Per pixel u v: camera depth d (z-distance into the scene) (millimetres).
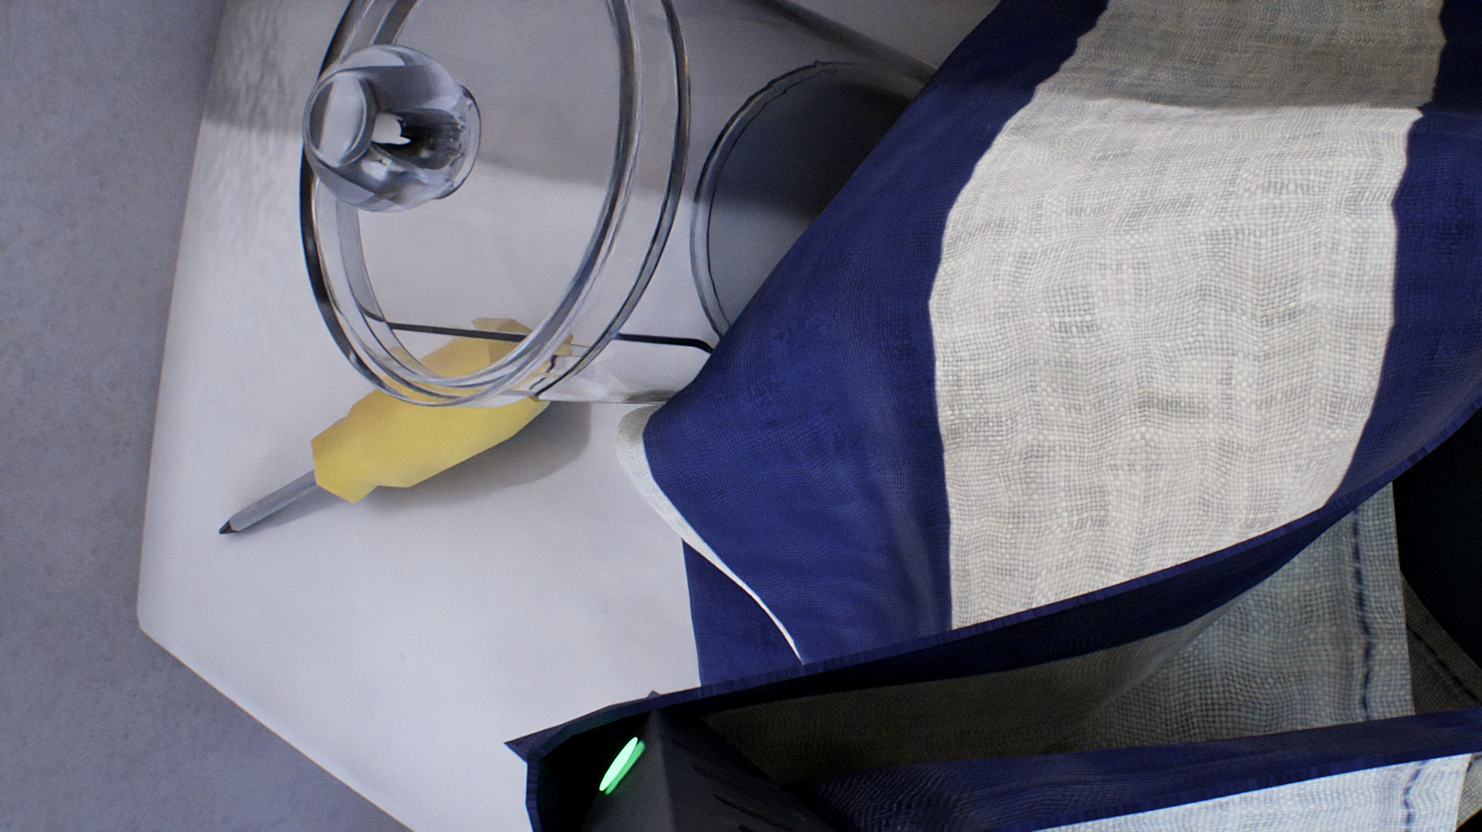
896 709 118
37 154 368
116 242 397
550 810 80
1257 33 209
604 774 88
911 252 165
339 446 318
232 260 388
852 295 168
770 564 197
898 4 265
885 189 176
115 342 403
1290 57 201
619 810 71
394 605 333
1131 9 216
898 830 83
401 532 333
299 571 357
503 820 307
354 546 344
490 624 313
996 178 167
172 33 401
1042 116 180
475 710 314
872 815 86
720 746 83
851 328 167
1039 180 163
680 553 283
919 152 180
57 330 383
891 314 164
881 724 122
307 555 356
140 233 405
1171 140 160
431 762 322
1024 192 162
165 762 438
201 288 397
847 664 89
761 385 176
